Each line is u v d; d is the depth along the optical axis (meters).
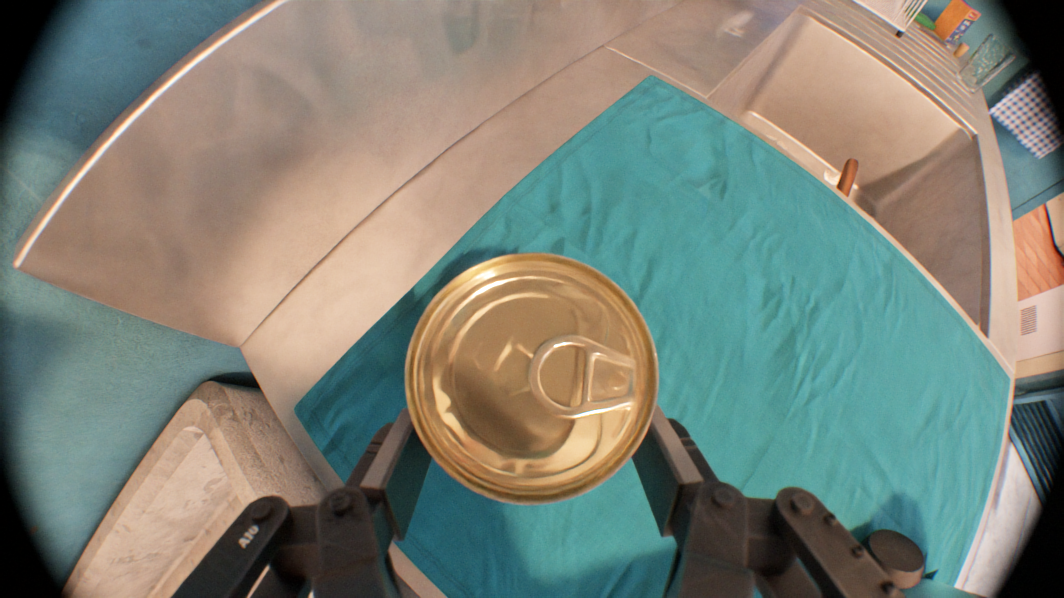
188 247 0.139
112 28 0.064
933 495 0.142
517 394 0.090
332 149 0.181
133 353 0.150
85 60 0.062
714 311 0.205
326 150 0.178
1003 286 0.196
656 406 0.100
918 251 0.350
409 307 0.216
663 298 0.210
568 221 0.234
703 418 0.182
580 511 0.167
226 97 0.113
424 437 0.084
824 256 0.216
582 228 0.231
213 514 0.256
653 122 0.269
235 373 0.244
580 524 0.165
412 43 0.171
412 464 0.088
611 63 0.305
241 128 0.128
